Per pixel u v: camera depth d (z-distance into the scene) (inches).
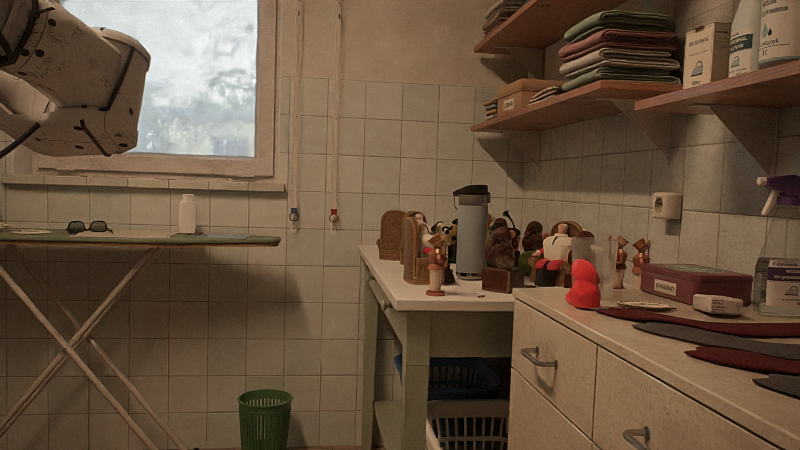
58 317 101.78
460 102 107.72
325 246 106.47
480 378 99.15
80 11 106.74
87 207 101.20
